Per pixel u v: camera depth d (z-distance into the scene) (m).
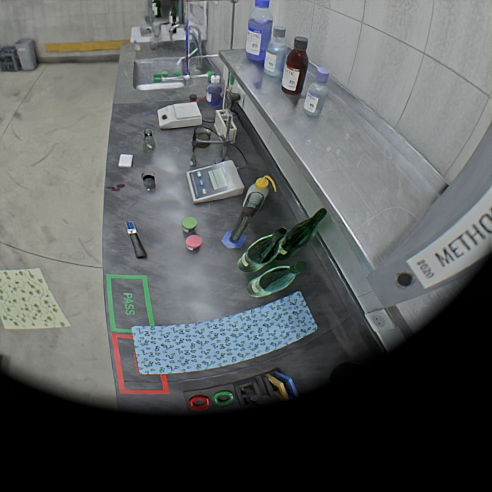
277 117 0.461
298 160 0.339
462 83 0.130
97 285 0.662
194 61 1.899
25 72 3.421
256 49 0.720
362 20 0.430
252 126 1.045
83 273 0.737
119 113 1.256
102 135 2.239
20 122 2.225
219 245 0.509
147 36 2.547
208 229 0.582
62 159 1.825
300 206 0.561
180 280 0.374
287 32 0.782
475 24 0.106
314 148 0.352
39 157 1.780
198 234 0.563
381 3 0.364
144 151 0.983
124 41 3.885
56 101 2.751
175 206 0.691
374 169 0.248
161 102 1.370
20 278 0.473
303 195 0.521
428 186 0.128
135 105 1.336
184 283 0.362
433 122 0.187
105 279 0.349
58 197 1.382
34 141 1.980
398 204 0.146
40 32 3.631
